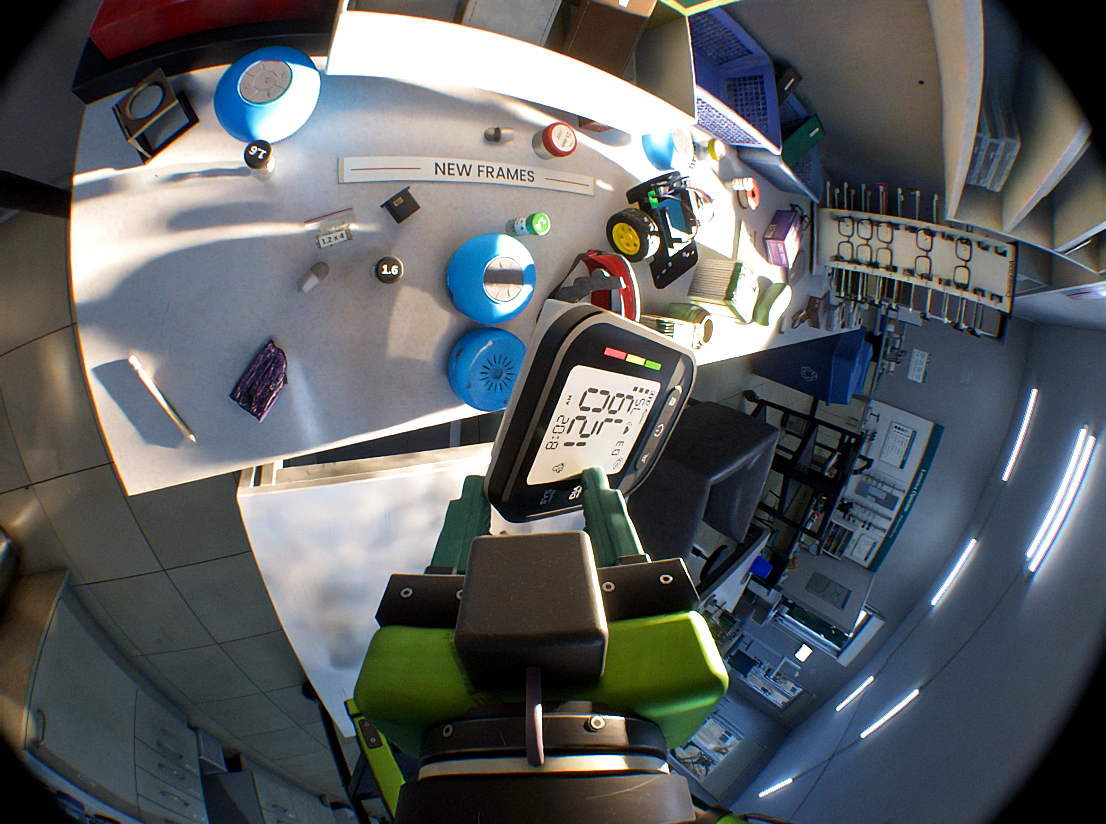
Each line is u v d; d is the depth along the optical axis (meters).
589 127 0.349
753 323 0.723
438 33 0.154
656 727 0.062
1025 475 1.287
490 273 0.303
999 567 1.253
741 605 3.654
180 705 0.863
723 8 0.269
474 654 0.063
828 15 0.197
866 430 3.834
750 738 5.091
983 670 0.735
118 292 0.164
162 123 0.134
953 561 2.479
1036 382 1.326
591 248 0.418
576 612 0.068
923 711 1.187
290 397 0.287
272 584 0.309
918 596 3.102
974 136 0.126
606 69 0.262
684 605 0.088
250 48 0.137
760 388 2.925
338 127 0.229
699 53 0.392
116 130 0.105
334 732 1.103
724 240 0.571
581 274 0.423
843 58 0.279
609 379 0.167
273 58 0.140
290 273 0.255
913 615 2.974
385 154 0.262
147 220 0.162
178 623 0.860
